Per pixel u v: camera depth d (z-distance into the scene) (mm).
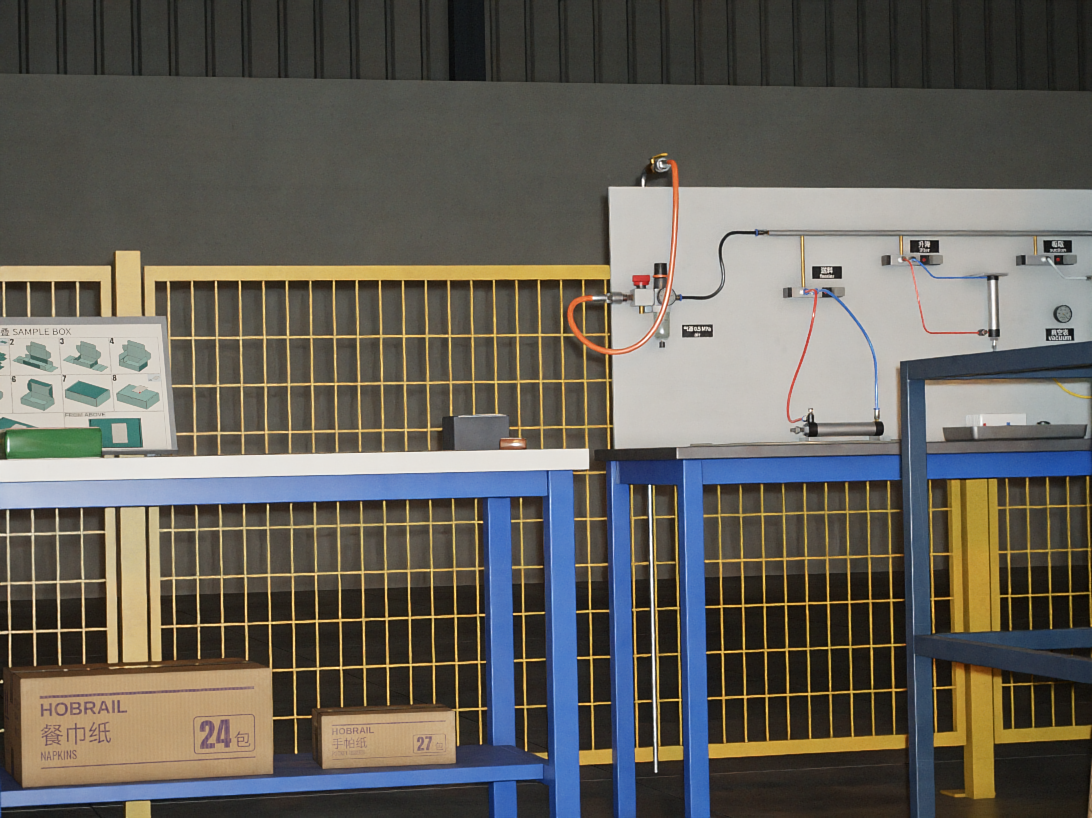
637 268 5802
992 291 5906
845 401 5919
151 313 5643
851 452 5364
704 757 5291
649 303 5753
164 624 13557
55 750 5155
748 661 10298
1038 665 3714
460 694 9104
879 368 5941
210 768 5240
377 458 5136
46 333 5543
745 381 5860
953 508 6100
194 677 5236
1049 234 6035
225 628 13112
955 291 5992
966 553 6101
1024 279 6036
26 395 5462
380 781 5275
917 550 4144
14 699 5242
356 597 15895
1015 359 3770
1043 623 12182
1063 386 6054
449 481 5208
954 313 5990
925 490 4150
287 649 11518
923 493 4149
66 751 5161
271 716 5278
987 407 6005
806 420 5673
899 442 5393
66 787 5129
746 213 5870
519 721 8117
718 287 5849
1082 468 5526
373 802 6248
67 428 5045
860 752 7078
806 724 7844
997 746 7153
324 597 15976
